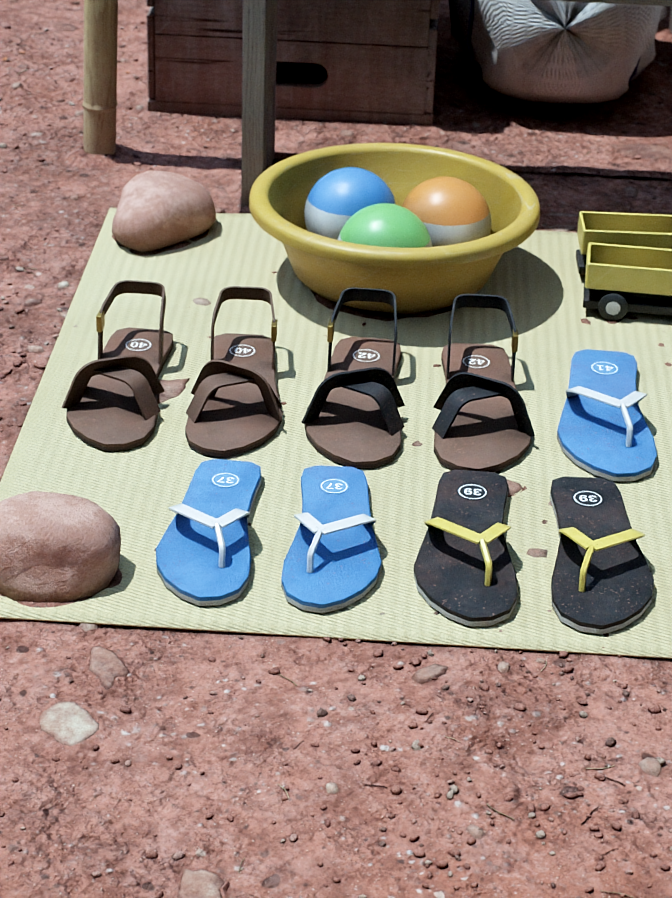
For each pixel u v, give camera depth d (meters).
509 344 2.216
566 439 2.006
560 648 1.716
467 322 2.260
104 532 1.757
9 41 3.061
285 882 1.458
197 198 2.415
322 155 2.401
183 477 1.944
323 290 2.260
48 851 1.479
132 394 2.063
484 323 2.259
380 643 1.721
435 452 1.992
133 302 2.278
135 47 3.055
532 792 1.553
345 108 2.790
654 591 1.797
